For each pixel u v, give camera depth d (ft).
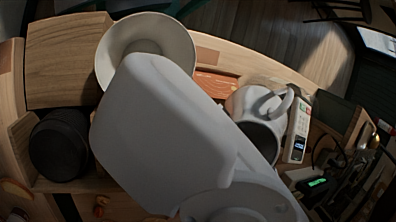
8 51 0.293
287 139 1.096
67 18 0.283
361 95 5.372
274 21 3.262
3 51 0.267
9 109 0.469
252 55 0.864
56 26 0.279
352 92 5.853
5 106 0.442
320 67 4.720
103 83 0.388
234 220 0.234
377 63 3.844
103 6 1.603
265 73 0.967
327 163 1.888
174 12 2.118
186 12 1.788
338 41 4.162
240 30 3.259
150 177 0.209
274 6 2.953
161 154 0.186
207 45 0.755
